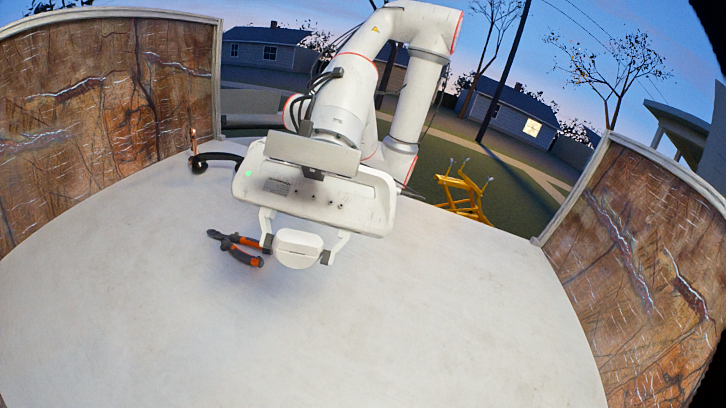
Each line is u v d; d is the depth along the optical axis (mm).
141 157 628
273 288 423
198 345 291
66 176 374
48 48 198
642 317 244
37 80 206
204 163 686
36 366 111
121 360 218
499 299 503
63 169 360
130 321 274
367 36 433
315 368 312
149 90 565
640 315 252
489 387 307
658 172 282
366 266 527
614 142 465
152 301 321
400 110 577
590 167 555
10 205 206
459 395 296
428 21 417
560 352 367
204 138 912
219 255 455
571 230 619
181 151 807
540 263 673
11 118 166
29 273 215
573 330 423
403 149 615
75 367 164
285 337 346
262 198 243
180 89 687
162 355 255
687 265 149
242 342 319
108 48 366
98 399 151
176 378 236
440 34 425
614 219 433
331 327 381
